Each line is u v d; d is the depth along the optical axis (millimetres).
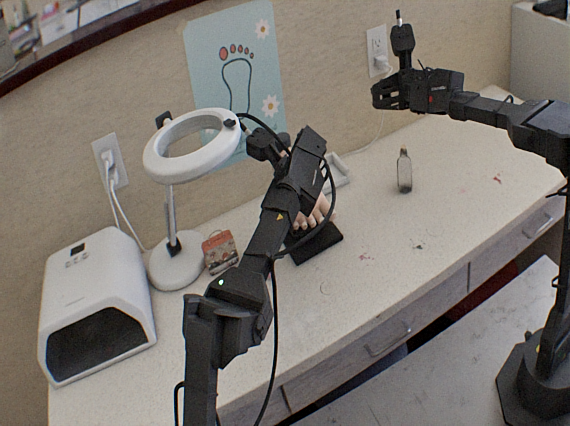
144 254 1035
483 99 732
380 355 949
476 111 709
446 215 1062
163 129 686
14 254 817
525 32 1507
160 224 1054
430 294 979
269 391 614
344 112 1276
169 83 972
